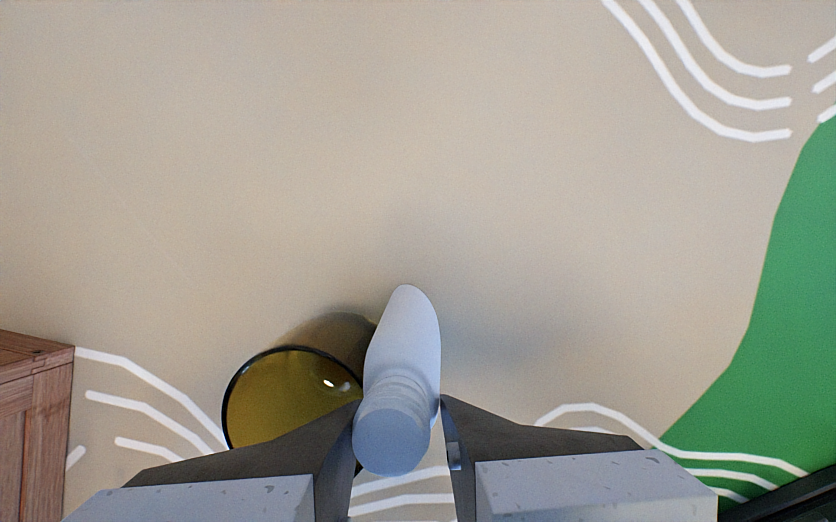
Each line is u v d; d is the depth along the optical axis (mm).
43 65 215
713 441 217
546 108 200
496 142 204
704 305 208
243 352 229
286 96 208
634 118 198
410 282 217
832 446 213
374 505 236
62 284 231
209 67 209
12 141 222
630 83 196
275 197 216
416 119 205
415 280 217
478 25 197
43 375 217
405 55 202
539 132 202
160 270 226
